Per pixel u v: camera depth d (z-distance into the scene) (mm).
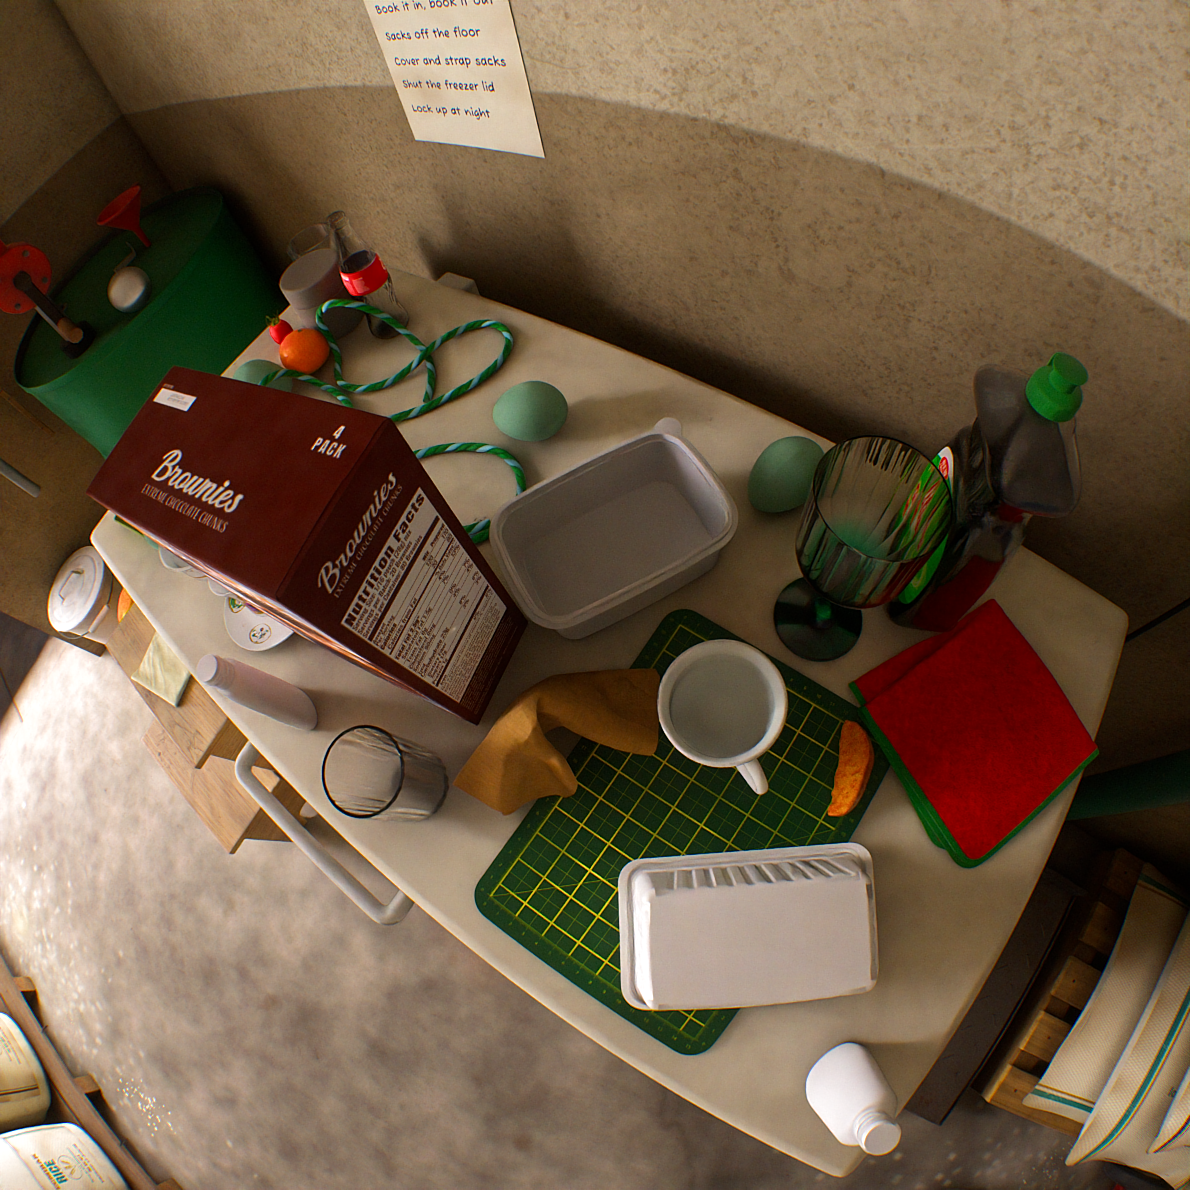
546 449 600
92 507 1401
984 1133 853
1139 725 684
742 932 342
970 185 339
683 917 351
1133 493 443
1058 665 448
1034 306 384
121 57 693
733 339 650
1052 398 259
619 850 446
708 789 455
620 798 461
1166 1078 511
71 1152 792
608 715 452
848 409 629
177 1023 1160
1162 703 614
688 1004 329
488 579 430
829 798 438
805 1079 359
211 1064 1112
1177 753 578
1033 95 250
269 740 521
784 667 483
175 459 290
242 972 1209
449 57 485
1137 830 907
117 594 1381
